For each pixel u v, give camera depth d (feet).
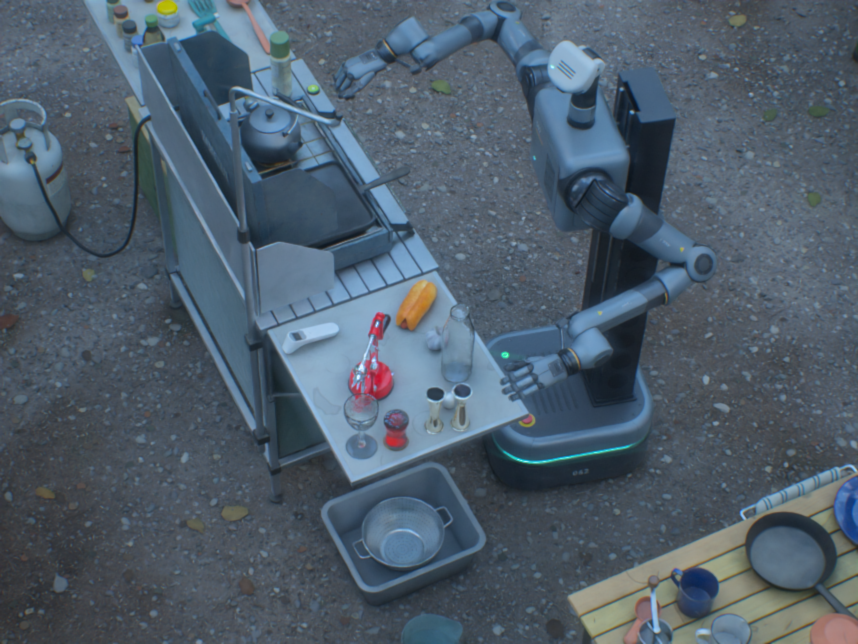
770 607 12.628
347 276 14.290
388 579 15.454
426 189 18.653
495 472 16.088
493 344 16.197
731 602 12.651
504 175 18.818
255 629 15.119
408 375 13.636
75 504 15.922
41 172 17.285
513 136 19.214
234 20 16.371
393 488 15.668
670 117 13.175
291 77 15.580
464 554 15.111
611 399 15.742
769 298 17.715
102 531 15.752
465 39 14.182
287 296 13.964
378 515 15.618
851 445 16.549
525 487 15.953
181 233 16.349
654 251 13.292
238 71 14.703
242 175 12.711
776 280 17.894
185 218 15.934
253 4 16.529
